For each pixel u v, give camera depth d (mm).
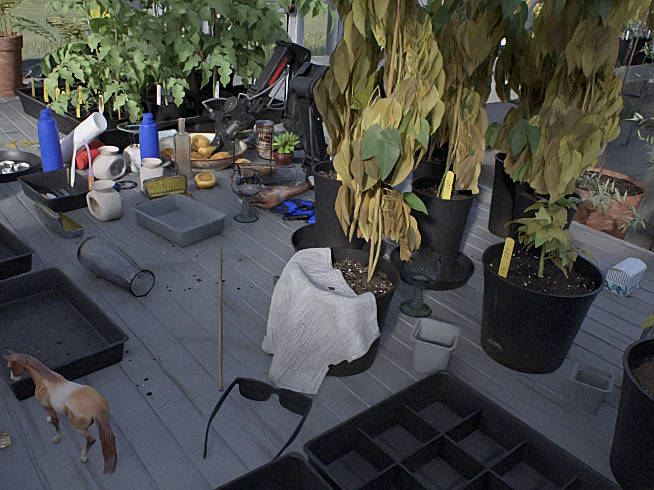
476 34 1253
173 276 1470
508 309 1162
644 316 1443
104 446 877
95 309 1231
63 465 930
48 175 1897
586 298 1117
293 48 2206
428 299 1450
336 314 1055
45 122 1917
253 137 2560
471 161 1386
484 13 1237
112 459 881
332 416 1066
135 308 1333
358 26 971
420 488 883
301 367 1140
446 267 1510
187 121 2386
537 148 1419
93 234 1645
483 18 1255
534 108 1707
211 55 2341
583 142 1355
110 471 873
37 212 1637
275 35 2326
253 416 1053
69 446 965
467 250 1706
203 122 2463
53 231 1646
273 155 2224
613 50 1258
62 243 1586
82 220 1720
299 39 5268
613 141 5832
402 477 911
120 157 2007
